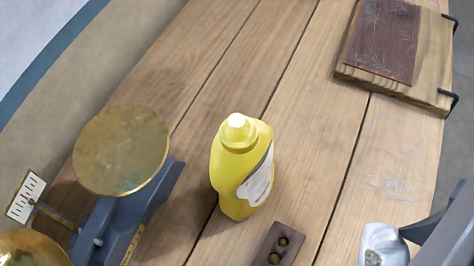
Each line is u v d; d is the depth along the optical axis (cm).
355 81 55.7
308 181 48.3
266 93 57.3
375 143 50.3
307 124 53.3
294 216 45.8
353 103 54.6
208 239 45.2
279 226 42.9
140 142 38.4
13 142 44.0
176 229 46.4
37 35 42.2
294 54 61.5
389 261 27.6
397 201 45.0
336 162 49.4
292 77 58.6
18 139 44.8
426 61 55.3
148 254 44.7
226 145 33.2
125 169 36.7
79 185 51.3
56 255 30.5
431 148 48.7
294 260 42.0
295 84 57.7
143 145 38.2
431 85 52.4
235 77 59.8
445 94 50.9
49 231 47.3
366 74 54.8
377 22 60.3
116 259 38.3
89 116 59.4
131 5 59.4
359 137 51.3
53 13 43.5
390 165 48.1
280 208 46.6
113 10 55.5
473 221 13.5
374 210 44.8
